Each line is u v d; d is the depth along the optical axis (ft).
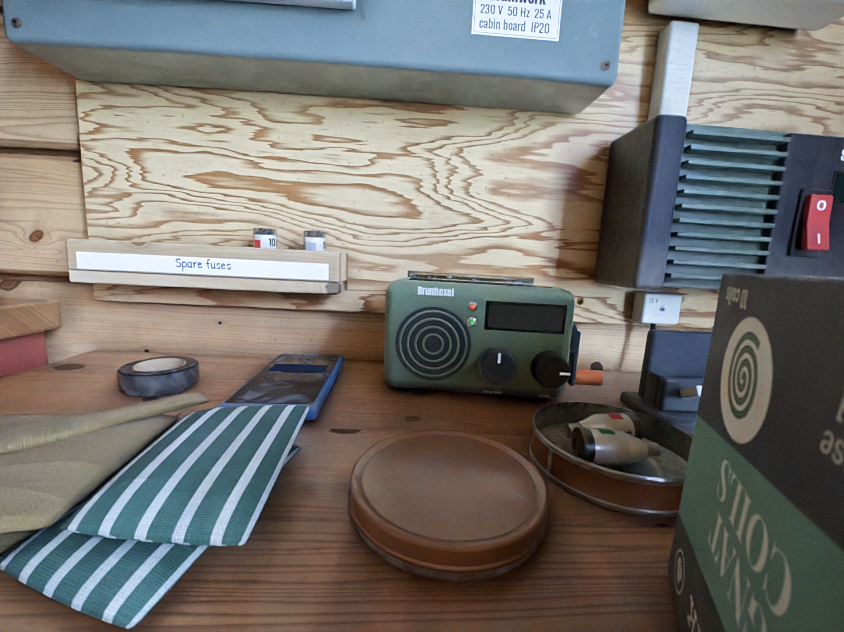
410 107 1.261
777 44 1.273
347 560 0.495
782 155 1.061
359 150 1.278
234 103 1.237
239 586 0.447
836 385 0.202
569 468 0.669
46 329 1.262
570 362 1.147
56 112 1.255
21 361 1.241
